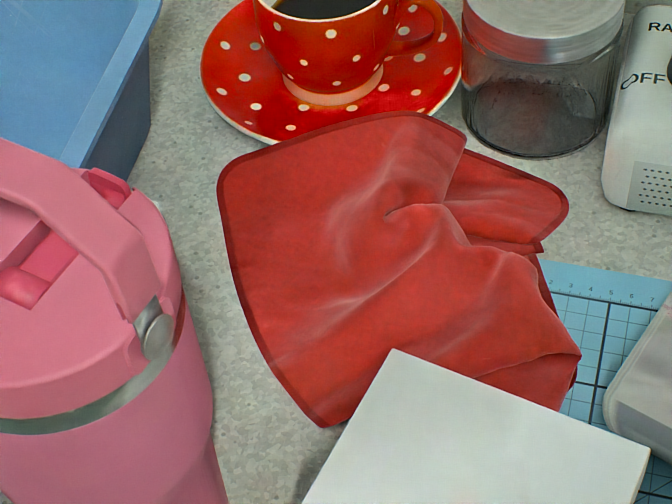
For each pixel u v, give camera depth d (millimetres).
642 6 705
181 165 654
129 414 368
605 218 604
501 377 538
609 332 555
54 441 362
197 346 406
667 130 554
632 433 505
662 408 506
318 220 616
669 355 523
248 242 610
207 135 668
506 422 429
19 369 339
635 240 593
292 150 624
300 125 650
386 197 575
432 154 610
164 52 718
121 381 354
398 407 437
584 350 549
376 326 549
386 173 595
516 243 588
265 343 566
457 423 430
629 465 414
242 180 631
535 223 596
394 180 583
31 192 307
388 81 671
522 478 414
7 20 669
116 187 381
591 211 608
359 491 415
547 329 533
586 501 406
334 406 534
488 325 533
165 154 660
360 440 429
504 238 588
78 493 389
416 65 675
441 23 630
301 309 579
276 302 584
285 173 628
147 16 599
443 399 438
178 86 697
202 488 447
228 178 630
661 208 584
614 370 541
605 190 594
